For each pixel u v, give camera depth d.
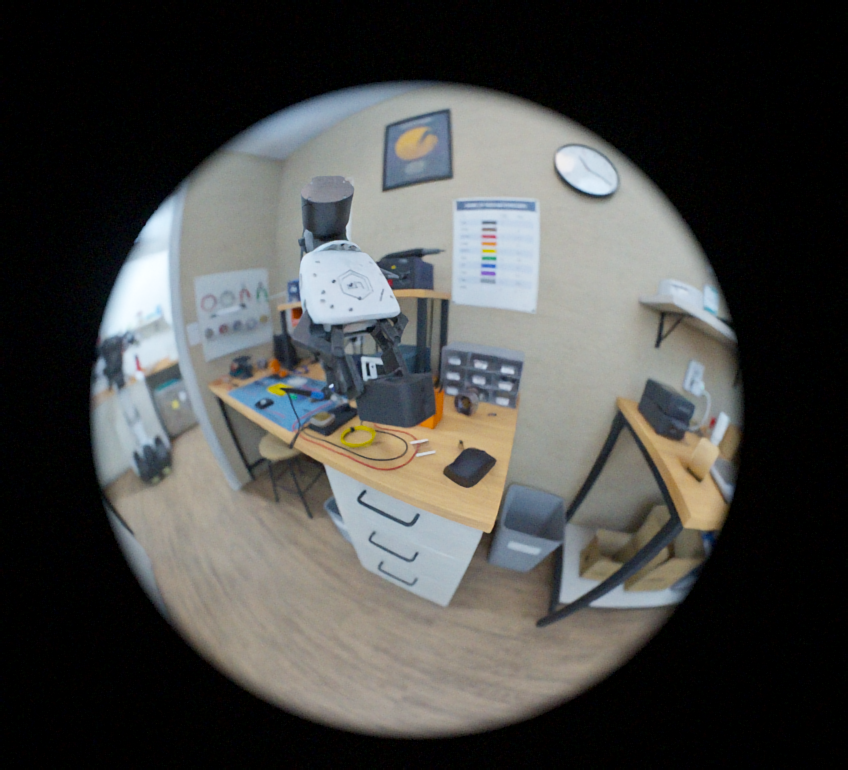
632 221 0.321
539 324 0.681
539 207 0.480
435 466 0.453
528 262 0.598
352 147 0.572
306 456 1.650
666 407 0.349
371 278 0.218
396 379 0.206
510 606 0.694
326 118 0.417
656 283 0.377
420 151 0.506
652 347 0.479
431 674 0.443
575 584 0.614
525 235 0.555
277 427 0.570
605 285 0.499
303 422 0.595
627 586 0.478
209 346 0.901
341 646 0.531
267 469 1.468
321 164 0.670
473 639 0.577
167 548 0.613
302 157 0.666
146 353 1.302
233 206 0.656
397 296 0.608
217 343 0.945
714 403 0.340
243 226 0.797
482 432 0.567
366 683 0.390
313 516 1.154
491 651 0.513
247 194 0.683
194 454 1.477
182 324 0.703
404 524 0.410
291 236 0.979
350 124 0.479
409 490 0.394
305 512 1.172
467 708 0.280
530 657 0.445
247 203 0.724
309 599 0.706
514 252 0.603
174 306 0.622
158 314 1.277
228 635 0.389
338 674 0.407
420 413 0.198
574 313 0.601
